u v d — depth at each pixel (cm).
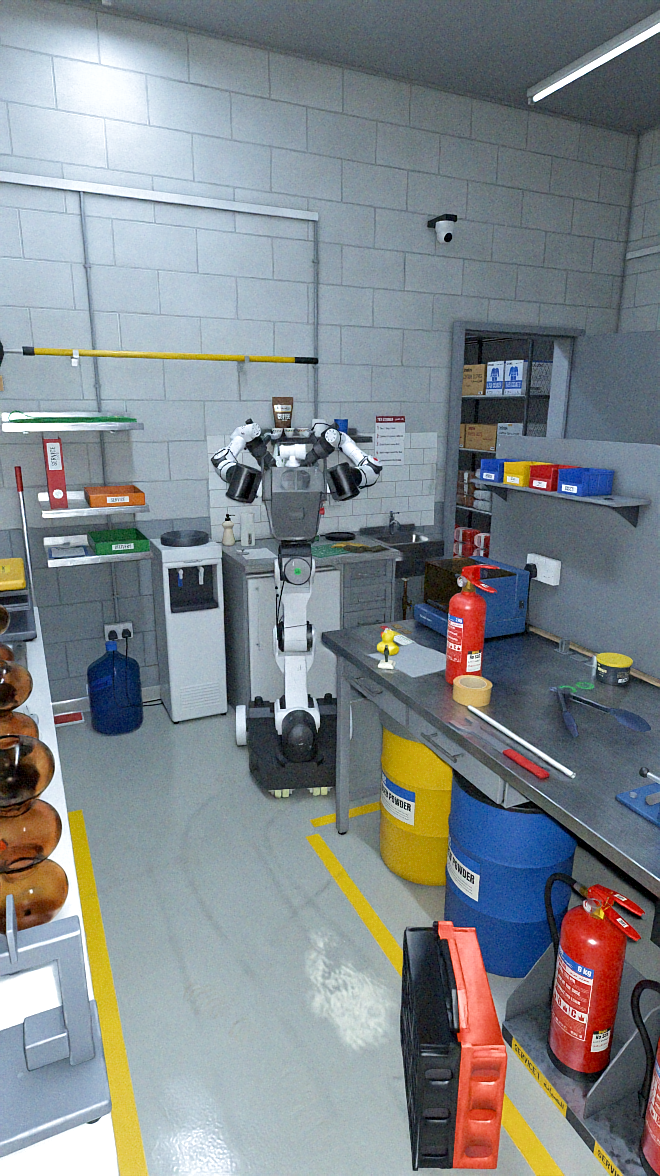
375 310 391.8
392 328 399.1
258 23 314.9
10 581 218.2
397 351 404.1
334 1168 152.8
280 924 224.2
